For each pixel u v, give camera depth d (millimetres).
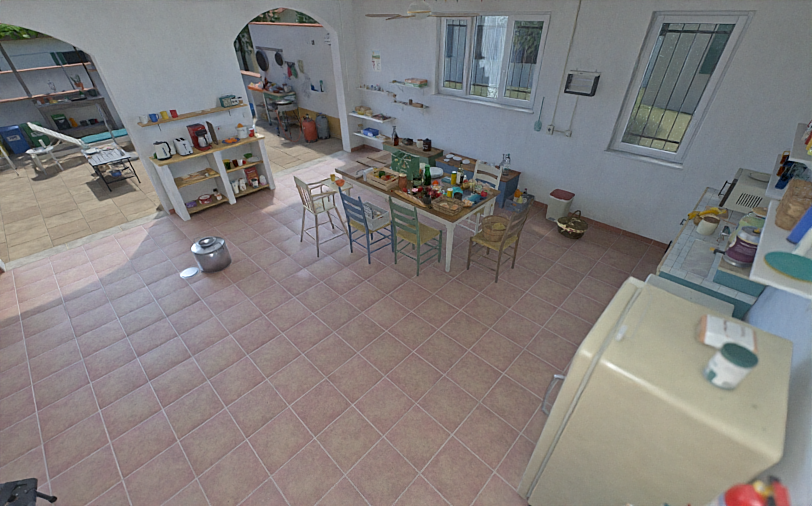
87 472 2423
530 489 2063
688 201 3971
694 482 1248
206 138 5328
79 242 4815
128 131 4709
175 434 2624
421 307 3641
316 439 2569
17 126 7765
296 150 7603
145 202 5754
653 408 1233
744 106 3333
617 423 1375
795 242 1622
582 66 4118
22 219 5390
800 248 1543
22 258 4537
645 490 1425
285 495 2281
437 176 4397
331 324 3479
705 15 3309
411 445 2517
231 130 5539
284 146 7835
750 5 3040
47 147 6797
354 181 4614
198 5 4618
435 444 2519
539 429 2588
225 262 4223
